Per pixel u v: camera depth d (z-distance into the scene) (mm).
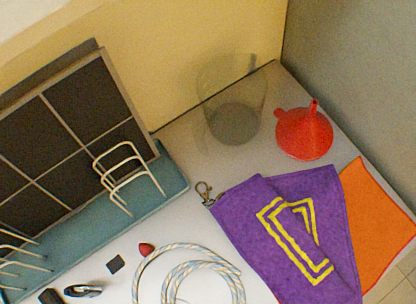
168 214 666
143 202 671
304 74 780
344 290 587
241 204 644
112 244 639
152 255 611
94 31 447
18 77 415
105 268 620
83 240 636
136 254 633
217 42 640
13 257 614
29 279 599
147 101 644
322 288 588
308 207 652
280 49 801
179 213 667
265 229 623
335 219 659
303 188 680
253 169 706
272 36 738
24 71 415
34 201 556
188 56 620
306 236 619
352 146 730
